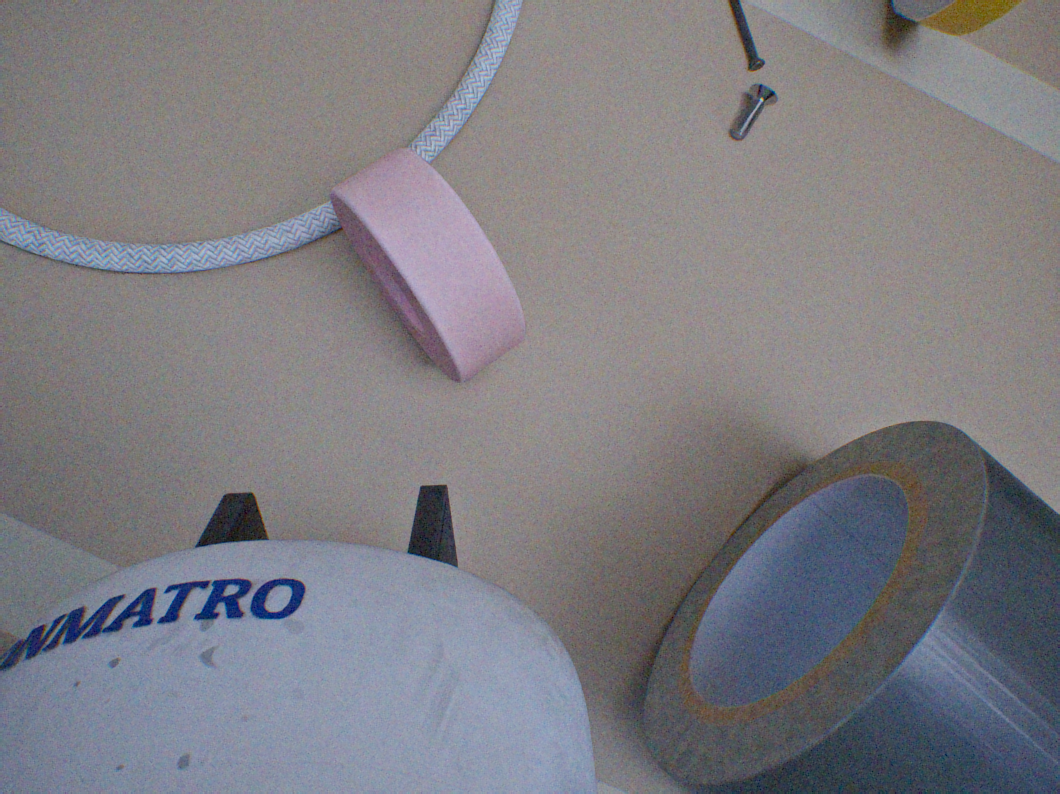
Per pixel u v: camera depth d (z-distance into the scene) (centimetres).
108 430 23.5
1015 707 13.4
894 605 14.8
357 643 6.9
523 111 26.8
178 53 25.7
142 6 25.9
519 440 24.9
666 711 19.7
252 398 24.2
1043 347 27.6
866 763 13.7
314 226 24.4
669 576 24.7
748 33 27.9
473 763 6.3
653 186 26.9
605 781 23.5
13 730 6.3
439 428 24.7
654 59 27.7
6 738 6.2
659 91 27.5
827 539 22.4
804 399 26.2
